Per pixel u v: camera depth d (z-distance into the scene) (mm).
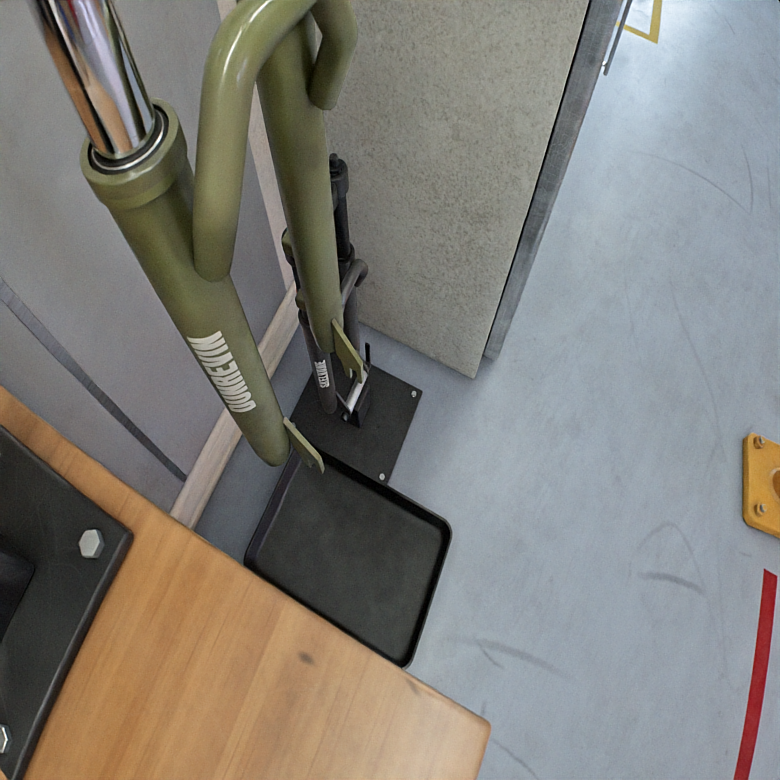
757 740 936
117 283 685
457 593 1078
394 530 1129
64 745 176
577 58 617
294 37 257
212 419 1095
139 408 828
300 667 191
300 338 1329
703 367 1303
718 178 1605
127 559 206
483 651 1032
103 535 202
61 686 184
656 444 1215
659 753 943
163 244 219
